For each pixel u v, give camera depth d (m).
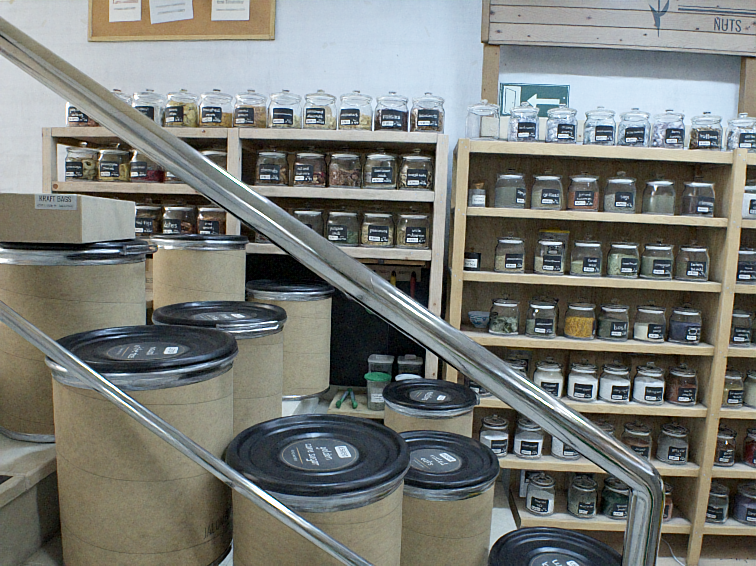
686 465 2.191
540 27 2.216
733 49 2.167
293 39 2.411
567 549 1.312
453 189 2.371
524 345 2.151
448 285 2.417
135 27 2.445
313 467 0.950
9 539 0.927
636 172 2.336
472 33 2.353
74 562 0.913
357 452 1.022
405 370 2.471
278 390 1.403
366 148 2.400
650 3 2.173
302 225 0.764
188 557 0.938
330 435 1.095
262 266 2.522
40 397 1.081
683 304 2.369
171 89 2.474
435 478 1.304
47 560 0.978
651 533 0.760
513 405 0.762
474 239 2.418
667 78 2.312
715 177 2.172
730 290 2.046
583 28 2.204
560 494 2.454
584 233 2.380
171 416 0.895
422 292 2.481
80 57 2.488
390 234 2.151
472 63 2.367
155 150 0.753
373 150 2.409
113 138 2.312
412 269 2.456
